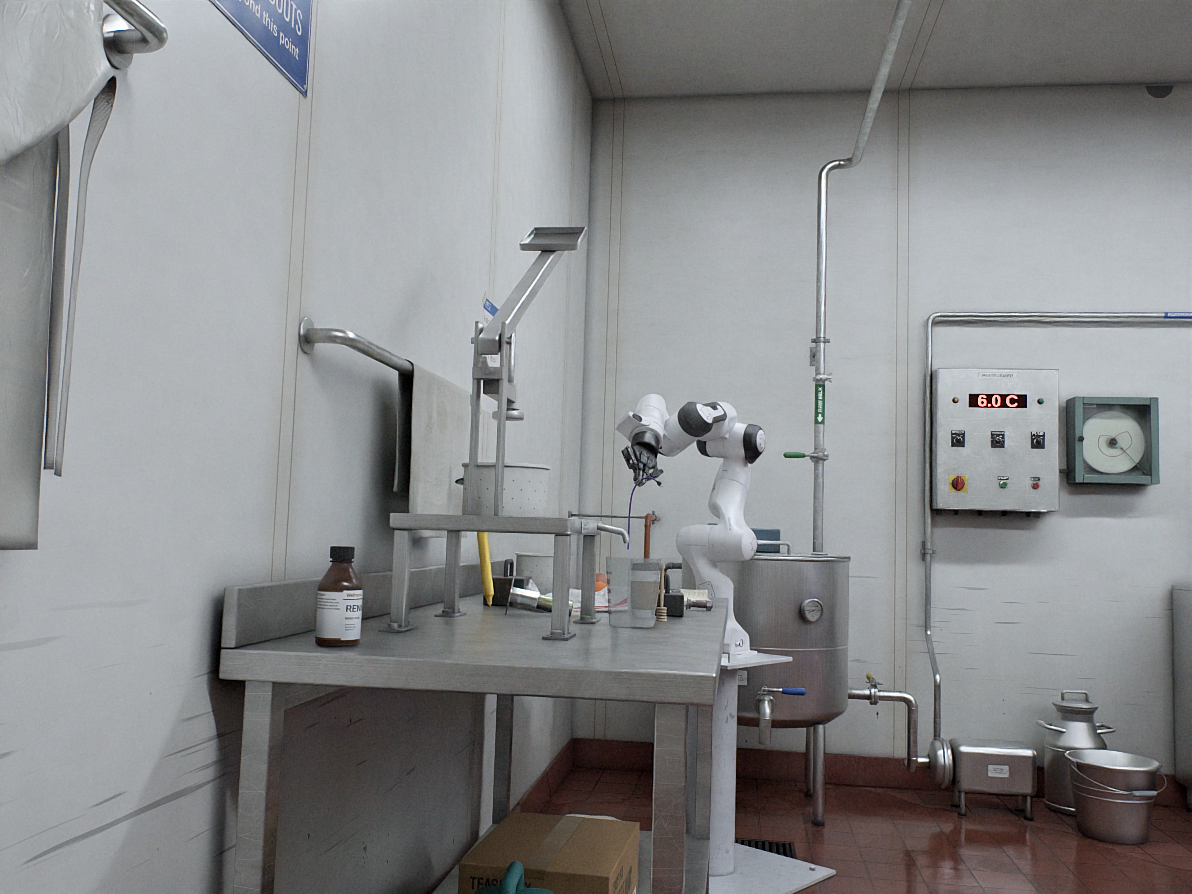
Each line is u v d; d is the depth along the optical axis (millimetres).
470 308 2599
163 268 1221
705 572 3064
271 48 1482
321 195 1672
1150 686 4040
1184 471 4093
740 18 3820
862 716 4180
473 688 1284
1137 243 4196
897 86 4348
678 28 3910
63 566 1051
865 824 3589
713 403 2930
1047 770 3890
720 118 4485
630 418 2722
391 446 2032
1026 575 4141
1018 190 4281
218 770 1376
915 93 4376
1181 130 4211
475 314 2649
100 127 983
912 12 3736
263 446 1486
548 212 3604
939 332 4274
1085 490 4138
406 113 2081
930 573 4141
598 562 4385
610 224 4511
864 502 4254
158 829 1235
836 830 3503
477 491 1732
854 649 4208
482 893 1562
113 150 1120
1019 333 4229
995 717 4109
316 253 1657
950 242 4300
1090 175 4246
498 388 1681
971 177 4312
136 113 1161
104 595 1120
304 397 1623
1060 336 4205
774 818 3628
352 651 1347
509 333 1684
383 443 1986
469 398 2317
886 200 4353
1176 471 4097
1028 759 3719
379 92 1926
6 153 841
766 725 3346
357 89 1817
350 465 1820
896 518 4231
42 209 940
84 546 1084
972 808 3853
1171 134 4215
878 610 4208
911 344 4285
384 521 2000
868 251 4344
